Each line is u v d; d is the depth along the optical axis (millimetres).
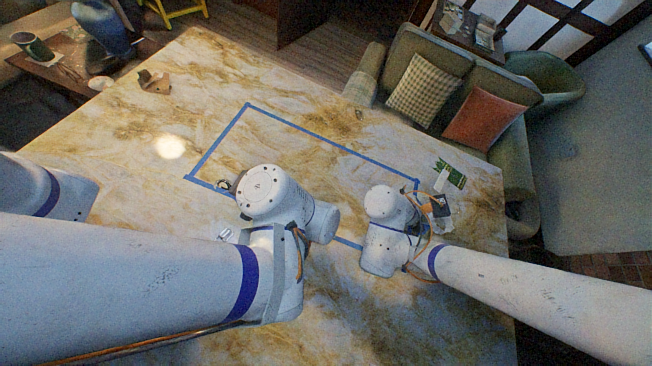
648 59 1722
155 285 172
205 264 213
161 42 2020
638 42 1865
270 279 280
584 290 256
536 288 297
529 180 1447
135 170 727
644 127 1593
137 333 168
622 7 1892
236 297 235
